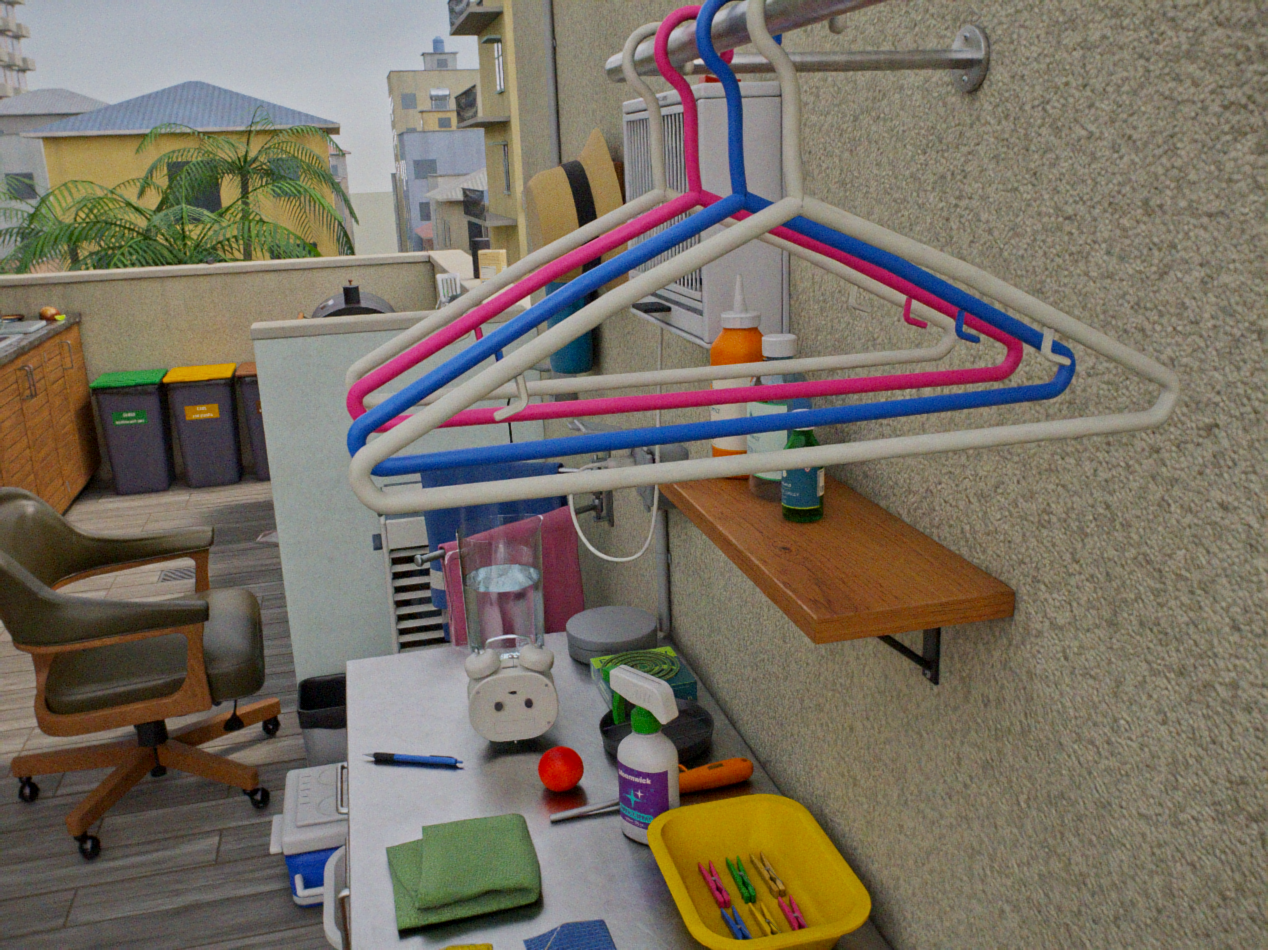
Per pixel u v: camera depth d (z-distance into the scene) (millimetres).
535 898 1207
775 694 1401
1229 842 653
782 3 475
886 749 1099
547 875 1257
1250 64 580
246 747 3213
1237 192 598
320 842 2455
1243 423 610
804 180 1152
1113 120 687
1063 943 831
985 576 873
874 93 985
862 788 1166
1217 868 665
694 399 673
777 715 1402
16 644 2624
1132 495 705
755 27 479
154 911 2512
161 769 3010
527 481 505
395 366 635
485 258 4364
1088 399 738
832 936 1063
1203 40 610
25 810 2935
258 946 2384
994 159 815
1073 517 767
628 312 1947
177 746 2968
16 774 2949
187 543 3167
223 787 3007
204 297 6033
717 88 1148
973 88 825
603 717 1560
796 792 1363
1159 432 675
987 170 826
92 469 5885
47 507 3000
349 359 2836
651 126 703
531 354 489
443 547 2001
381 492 490
